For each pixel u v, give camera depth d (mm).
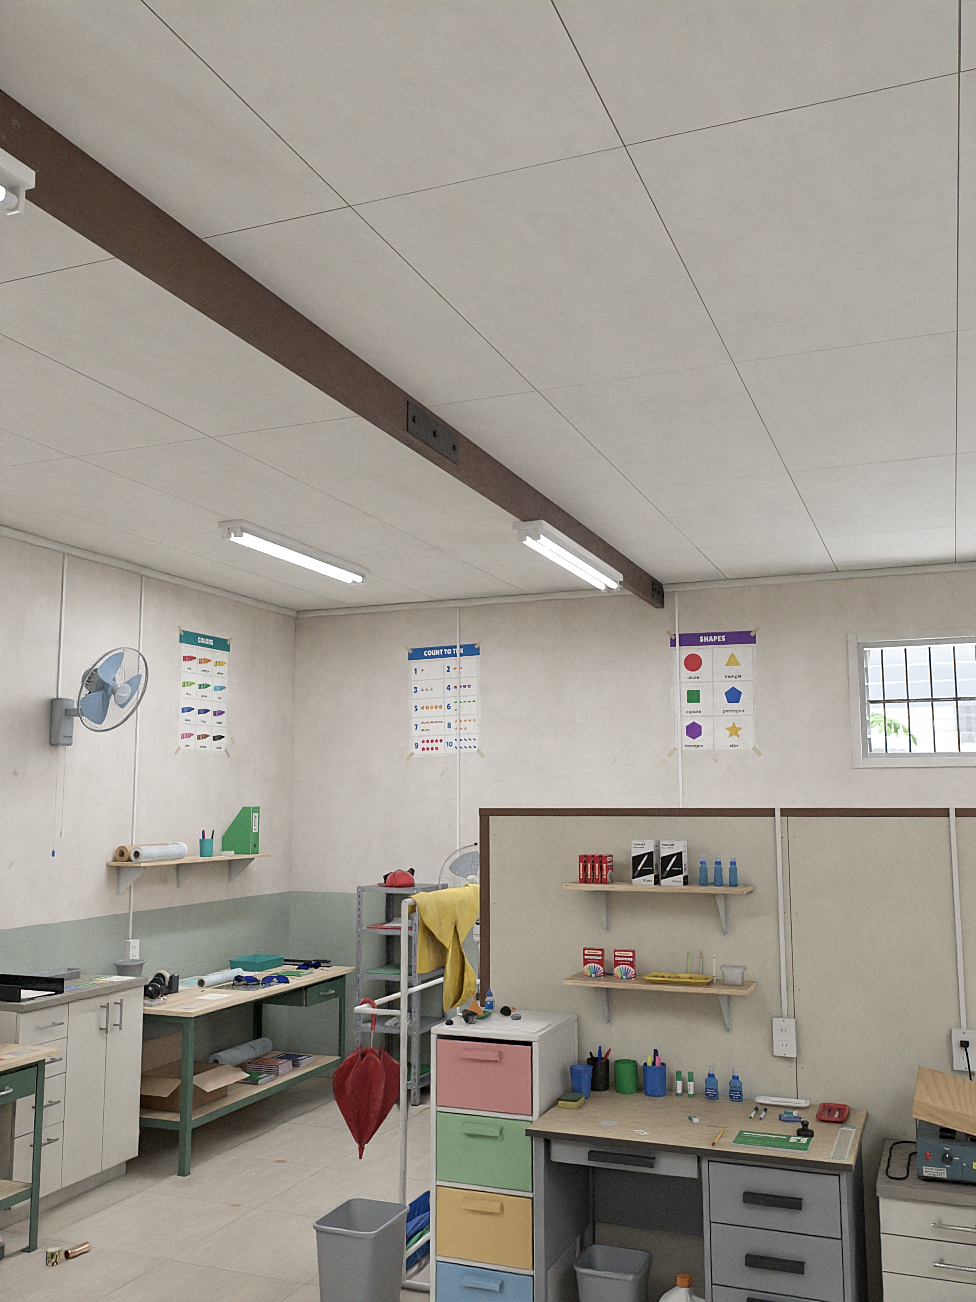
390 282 2861
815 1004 3811
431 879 7185
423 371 3452
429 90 2090
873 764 6278
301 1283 4165
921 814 3754
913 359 3367
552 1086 3807
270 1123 6242
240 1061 6547
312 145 2264
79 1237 4608
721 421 3912
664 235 2627
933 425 3958
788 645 6536
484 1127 3699
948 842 3718
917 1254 3184
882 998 3736
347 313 3042
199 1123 5481
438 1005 7069
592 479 4611
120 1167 5361
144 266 2470
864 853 3809
